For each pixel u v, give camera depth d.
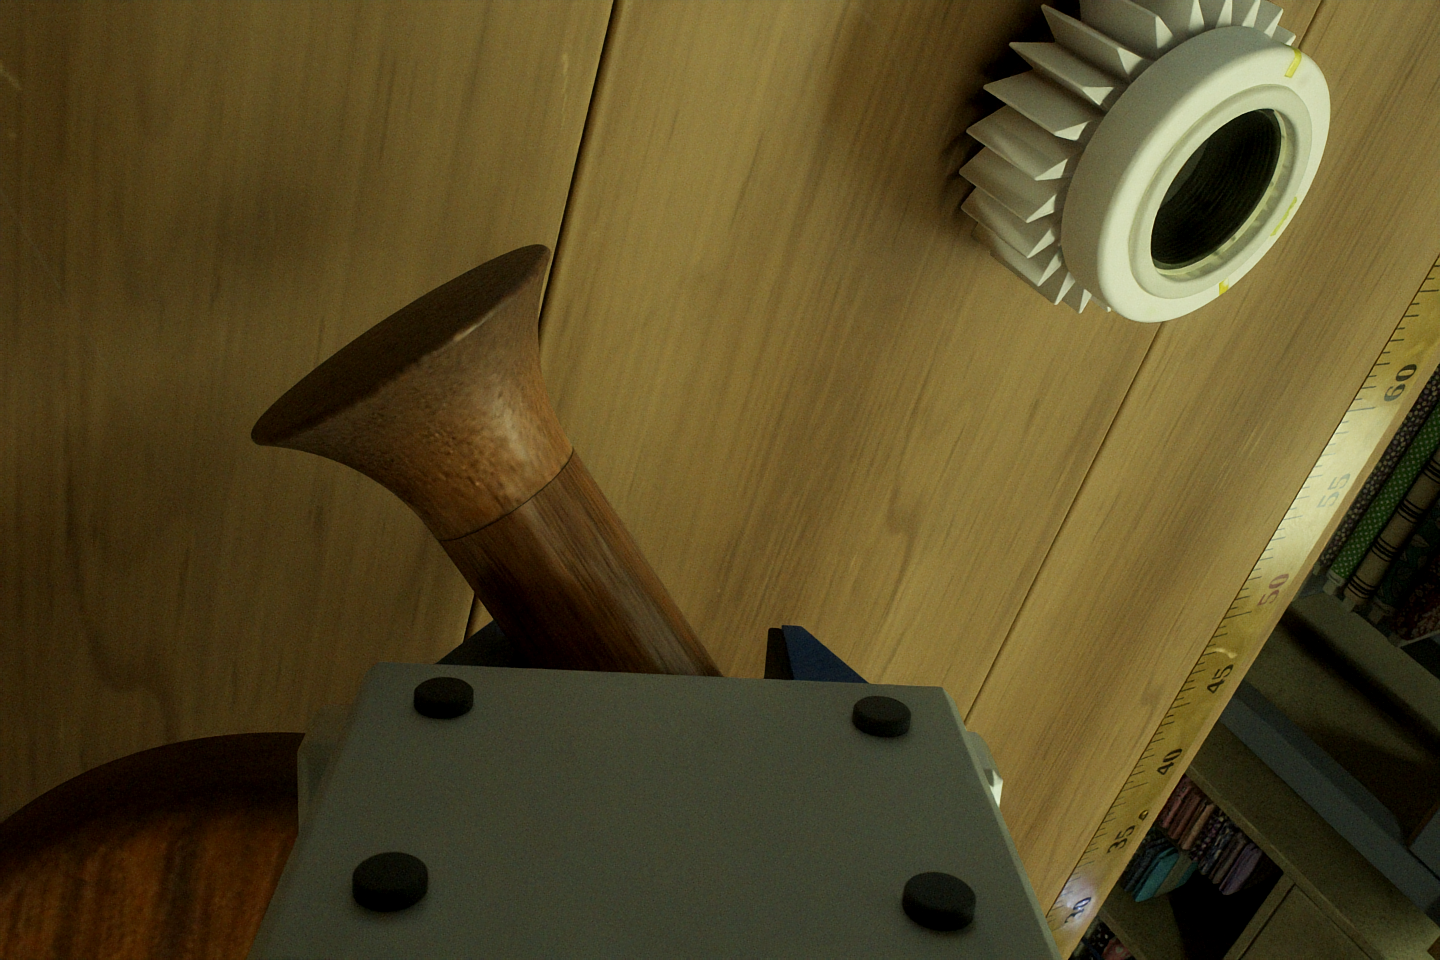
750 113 0.297
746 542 0.382
